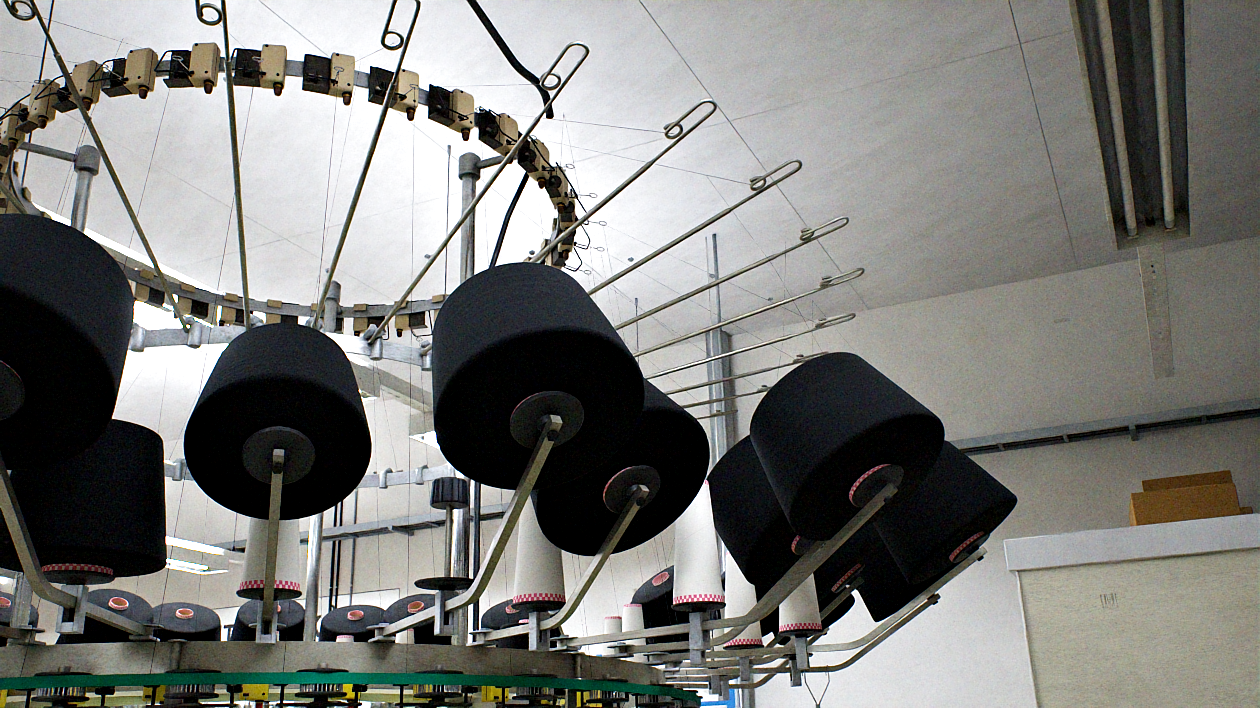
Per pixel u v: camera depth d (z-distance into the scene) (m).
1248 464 6.140
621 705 2.528
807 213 6.032
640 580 7.425
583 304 1.189
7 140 2.139
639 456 1.441
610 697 1.746
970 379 6.906
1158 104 2.591
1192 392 6.362
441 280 6.696
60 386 1.047
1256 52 4.779
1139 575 3.557
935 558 1.864
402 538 8.309
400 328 3.073
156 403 8.651
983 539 1.901
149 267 3.380
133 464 1.260
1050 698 3.561
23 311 0.999
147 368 7.935
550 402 1.154
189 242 6.139
